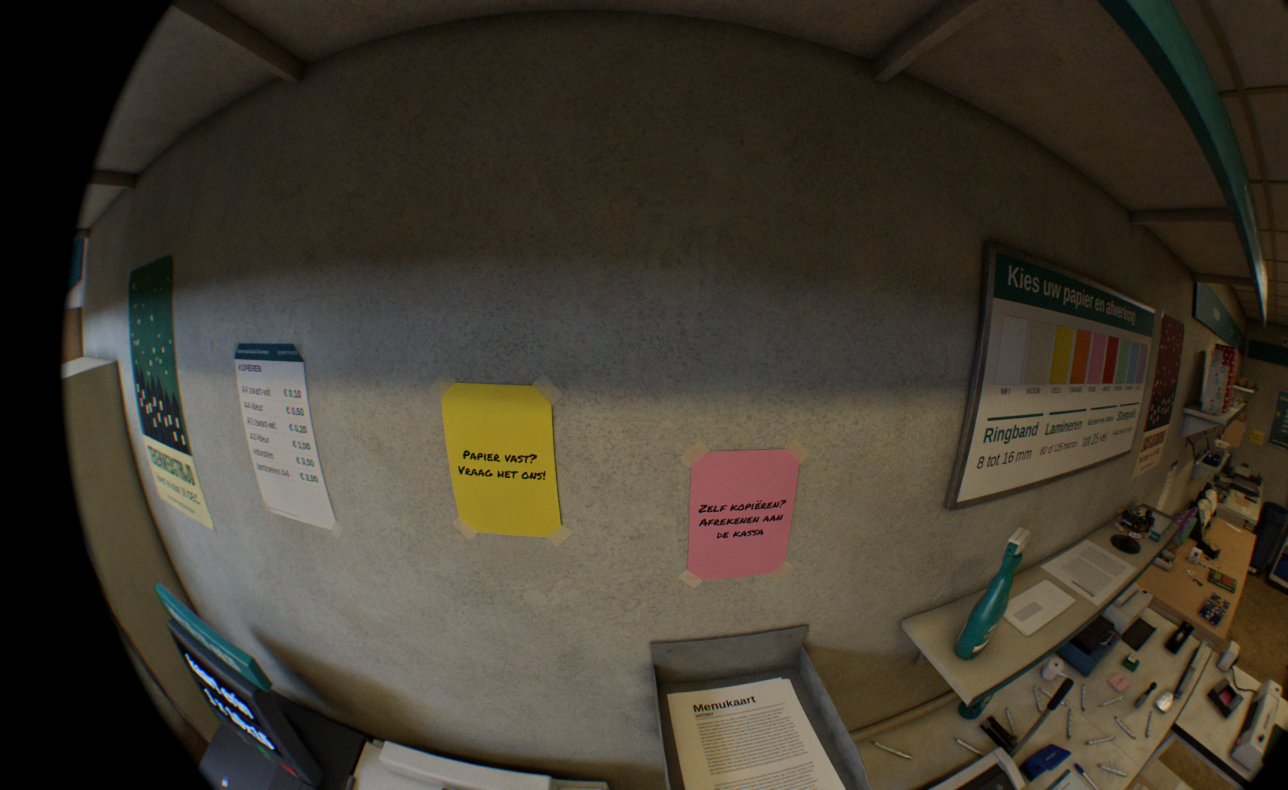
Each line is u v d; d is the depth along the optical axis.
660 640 0.526
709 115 0.412
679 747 0.412
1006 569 0.477
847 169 0.460
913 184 0.485
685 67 0.393
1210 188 0.333
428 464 0.405
